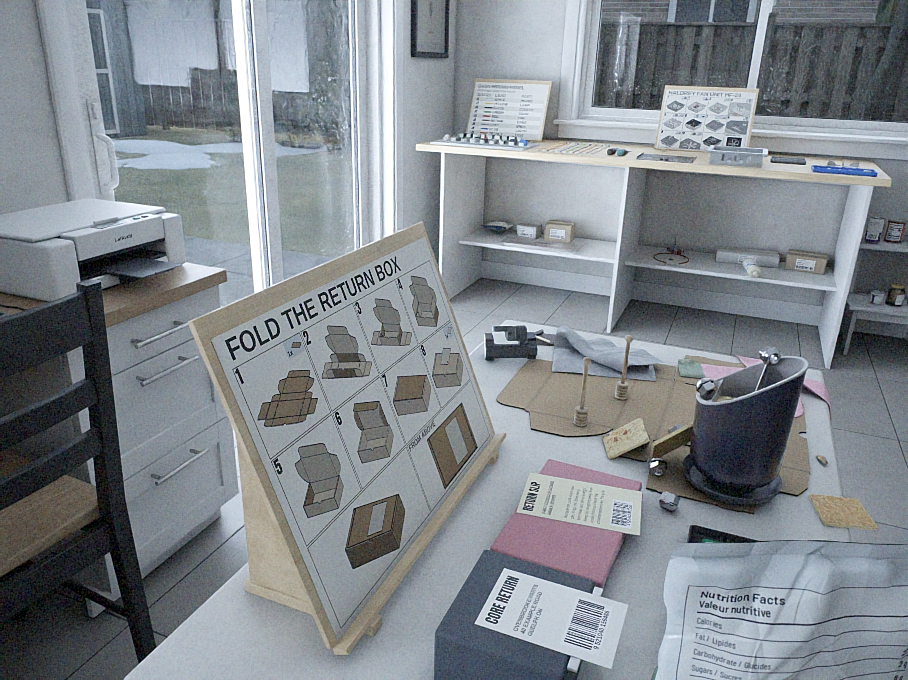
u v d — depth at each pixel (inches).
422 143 141.87
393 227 144.80
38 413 43.53
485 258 172.26
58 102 70.95
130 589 54.04
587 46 151.12
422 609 27.81
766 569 17.09
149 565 71.39
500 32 153.39
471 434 37.40
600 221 158.30
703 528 32.22
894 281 139.40
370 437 29.54
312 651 25.70
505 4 151.09
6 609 45.92
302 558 24.71
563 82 151.04
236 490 77.90
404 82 138.77
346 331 29.55
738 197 145.52
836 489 36.62
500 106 151.87
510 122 150.90
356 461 28.40
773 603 17.10
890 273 139.22
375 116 137.01
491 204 167.10
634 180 136.61
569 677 22.66
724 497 34.45
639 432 39.07
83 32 76.23
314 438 26.47
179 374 67.13
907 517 84.29
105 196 82.32
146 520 66.29
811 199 140.41
